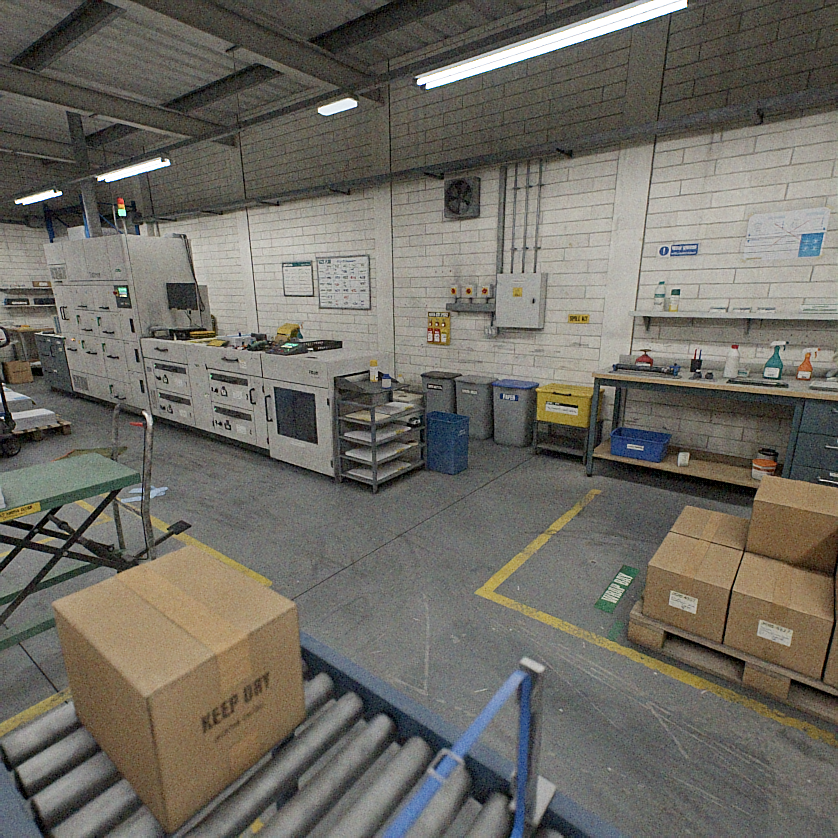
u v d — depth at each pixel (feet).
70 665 2.698
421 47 16.578
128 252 18.156
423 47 16.540
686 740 5.941
